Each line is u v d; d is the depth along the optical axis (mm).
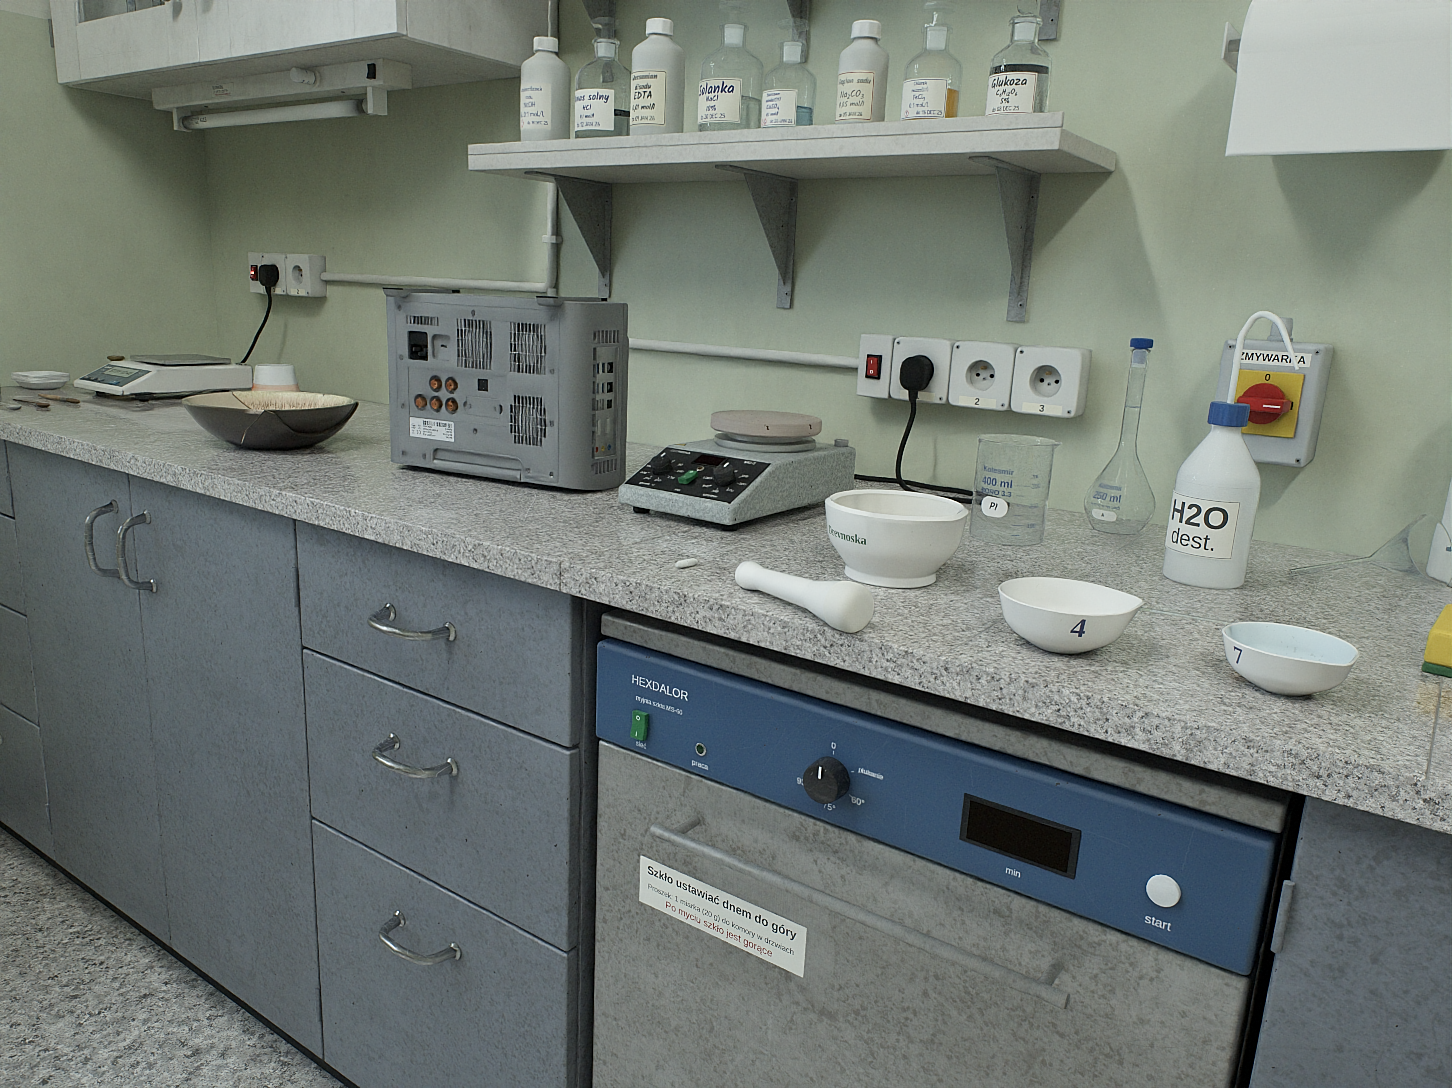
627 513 1201
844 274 1478
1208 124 1184
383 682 1213
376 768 1250
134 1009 1676
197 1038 1620
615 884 1061
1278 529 1212
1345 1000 667
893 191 1415
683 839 938
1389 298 1113
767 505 1165
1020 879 794
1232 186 1180
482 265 1892
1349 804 628
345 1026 1394
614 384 1319
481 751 1129
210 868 1542
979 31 1313
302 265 2135
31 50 2037
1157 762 740
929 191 1385
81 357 2206
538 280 1818
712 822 971
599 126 1498
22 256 2086
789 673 896
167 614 1487
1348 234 1125
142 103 2215
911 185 1398
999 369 1330
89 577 1612
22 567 1752
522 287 1822
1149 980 753
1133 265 1255
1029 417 1359
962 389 1363
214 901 1553
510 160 1536
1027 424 1362
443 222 1931
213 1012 1678
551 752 1064
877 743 847
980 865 812
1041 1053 813
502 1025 1191
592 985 1148
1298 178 1142
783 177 1460
